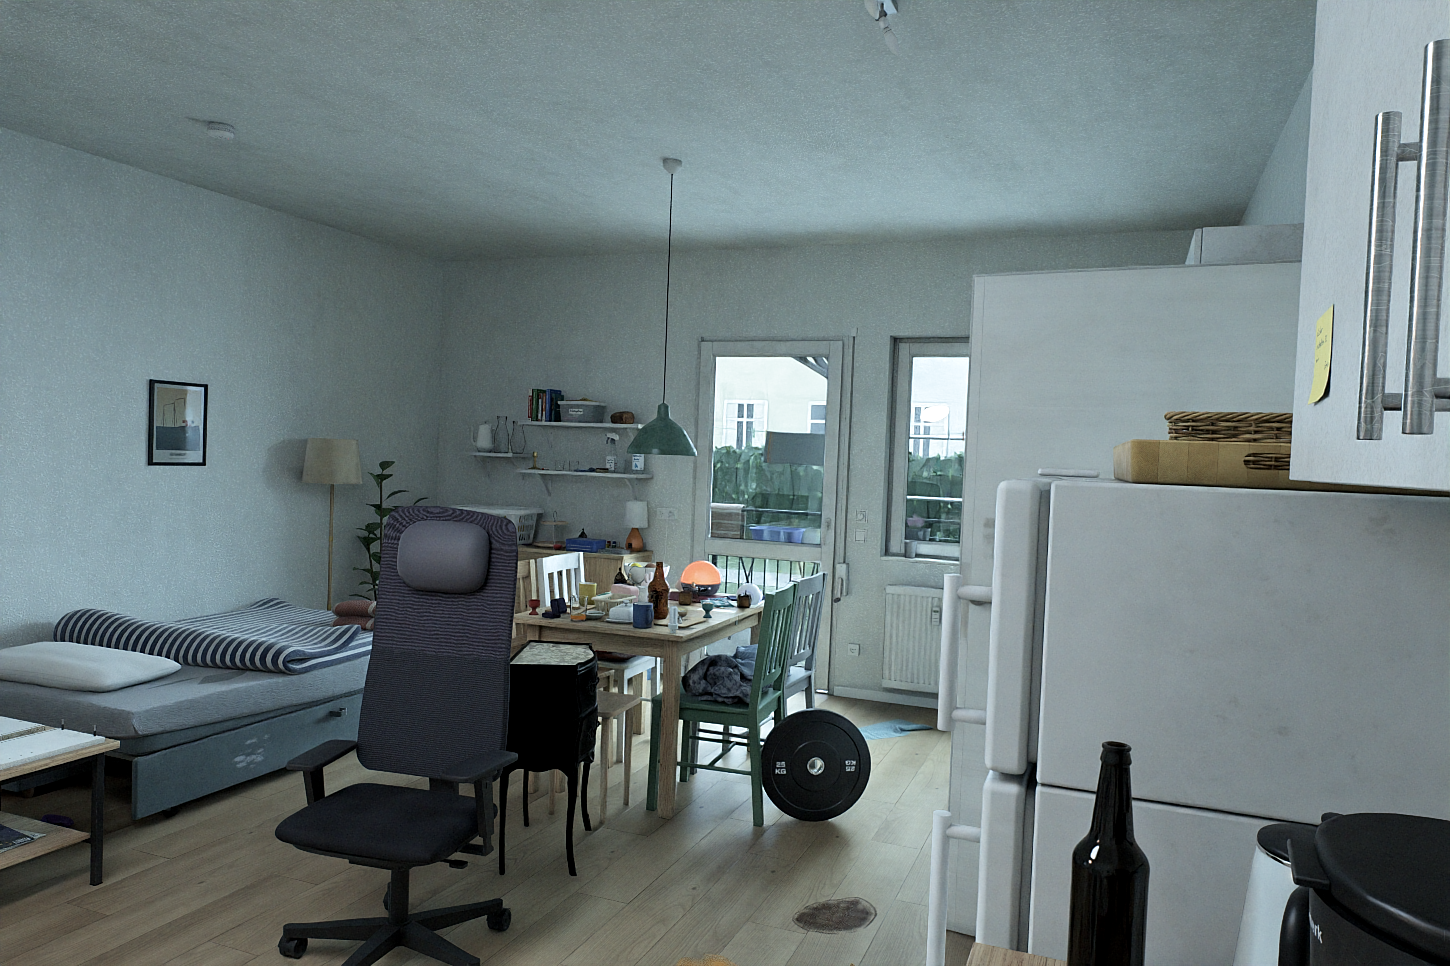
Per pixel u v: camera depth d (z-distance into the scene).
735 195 5.044
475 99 3.785
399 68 3.500
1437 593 1.009
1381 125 0.517
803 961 2.906
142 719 3.609
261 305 5.713
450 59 3.400
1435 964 0.481
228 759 3.973
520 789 4.267
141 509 5.077
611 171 4.695
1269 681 1.066
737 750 4.948
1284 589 1.060
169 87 3.783
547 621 4.084
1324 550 1.045
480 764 2.704
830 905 3.274
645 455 6.627
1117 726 1.123
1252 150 4.031
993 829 1.176
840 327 6.121
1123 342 2.866
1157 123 3.760
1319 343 0.891
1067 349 2.935
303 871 3.379
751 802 4.217
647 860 3.579
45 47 3.433
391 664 2.986
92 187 4.757
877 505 6.056
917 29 3.022
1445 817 1.010
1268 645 1.066
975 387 3.057
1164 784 1.106
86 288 4.754
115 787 4.104
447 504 7.222
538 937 2.987
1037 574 1.164
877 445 6.049
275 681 4.178
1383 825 0.605
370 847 2.555
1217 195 4.706
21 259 4.470
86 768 4.108
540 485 6.930
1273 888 0.879
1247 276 2.723
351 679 4.574
